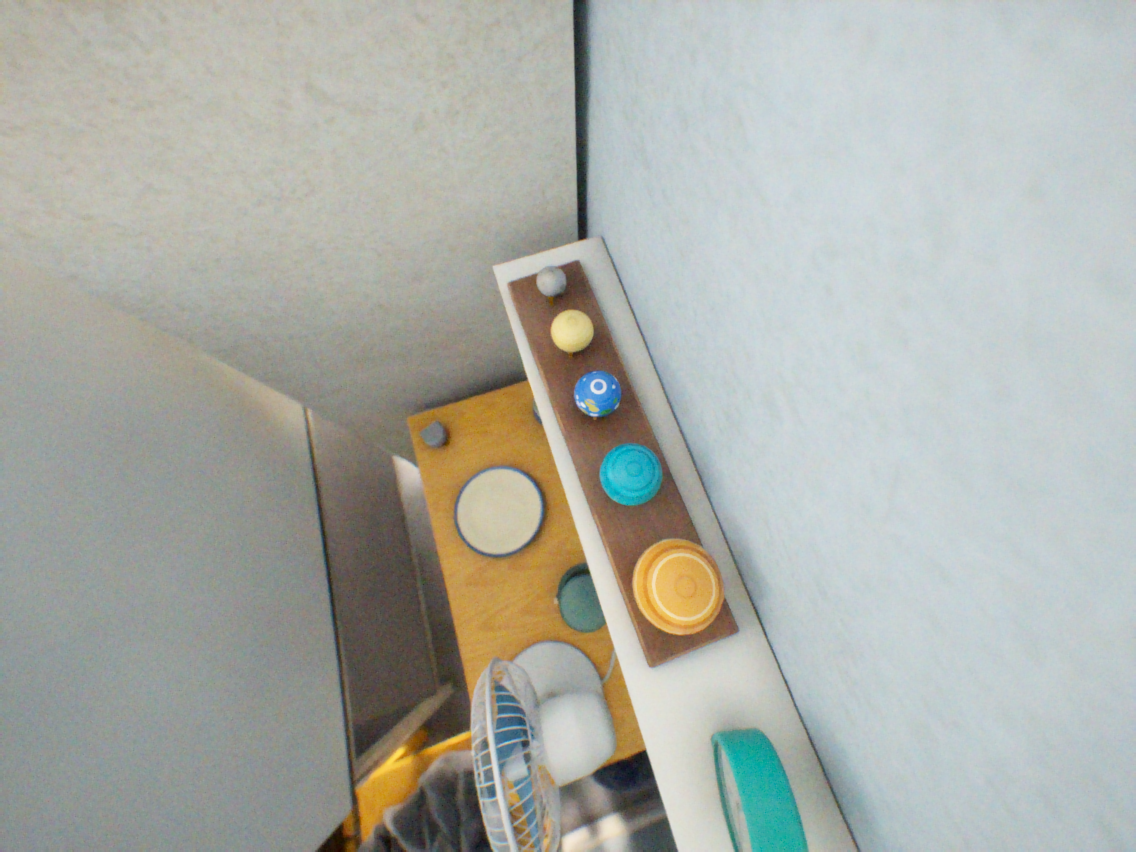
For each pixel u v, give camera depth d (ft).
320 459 6.160
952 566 0.848
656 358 2.188
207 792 2.343
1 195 1.691
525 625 3.494
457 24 1.579
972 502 0.763
